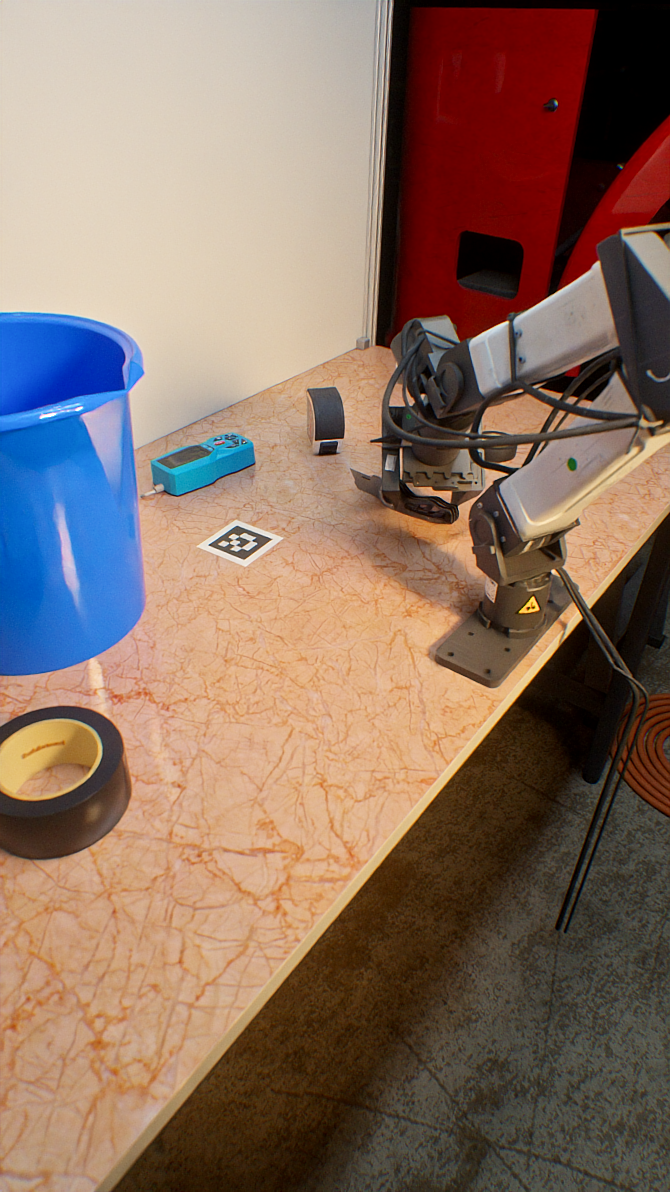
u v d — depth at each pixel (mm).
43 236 901
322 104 1175
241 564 906
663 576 1316
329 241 1306
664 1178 1088
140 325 1060
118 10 871
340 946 1352
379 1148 1113
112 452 673
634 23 3047
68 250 933
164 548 931
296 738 691
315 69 1137
